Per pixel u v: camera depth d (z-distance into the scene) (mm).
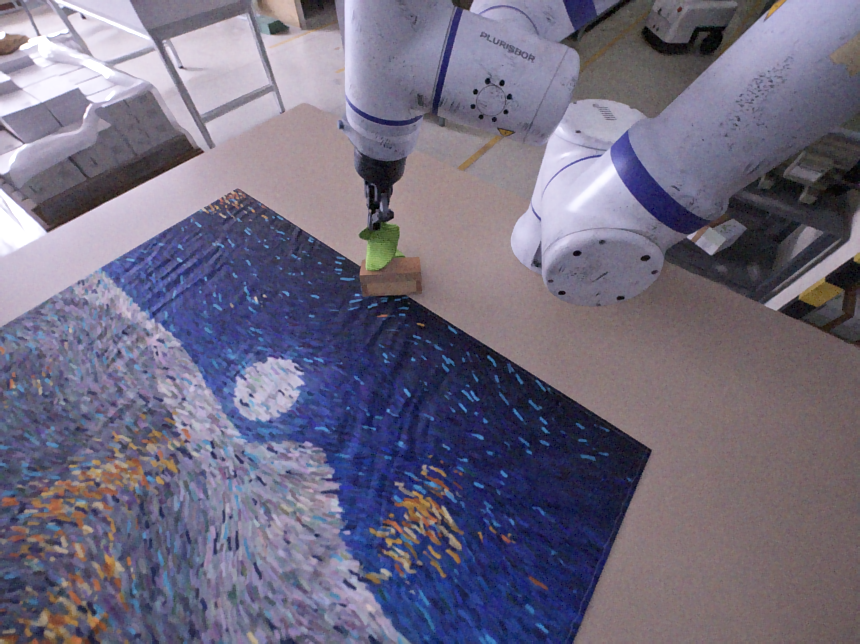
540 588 453
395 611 440
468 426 571
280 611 440
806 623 431
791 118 319
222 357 642
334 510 503
